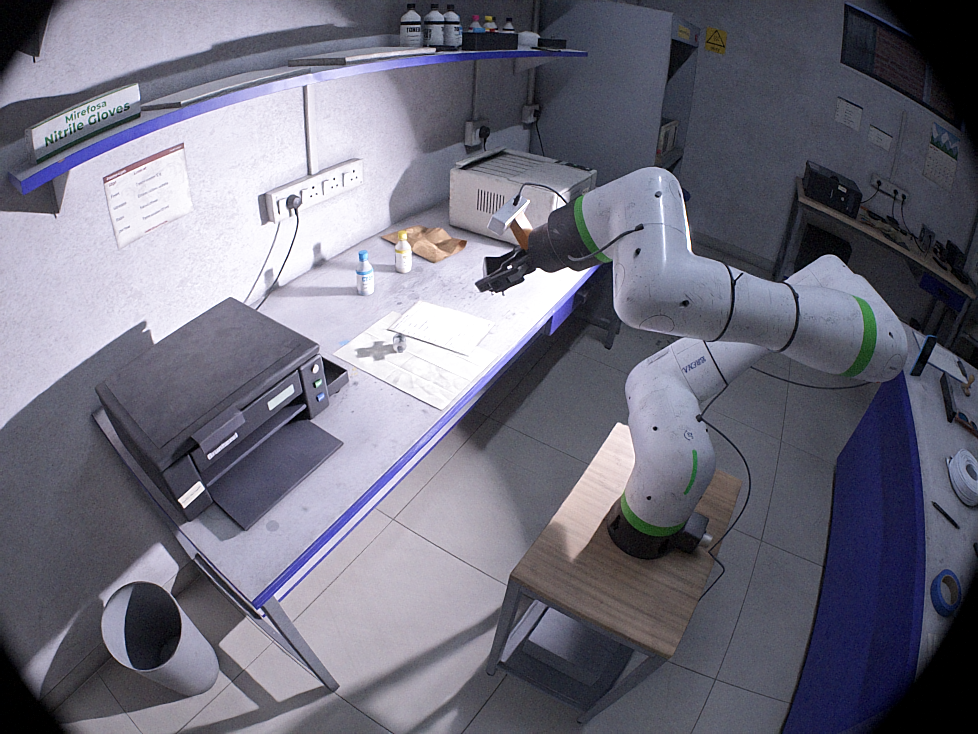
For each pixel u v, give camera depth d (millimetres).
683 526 828
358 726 1076
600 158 2097
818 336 551
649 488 766
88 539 960
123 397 741
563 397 2163
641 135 1929
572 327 2571
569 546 871
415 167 1633
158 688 1033
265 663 1192
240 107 975
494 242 1575
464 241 1535
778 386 2267
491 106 1856
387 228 1635
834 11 1900
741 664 1192
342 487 835
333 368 1045
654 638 716
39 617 798
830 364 572
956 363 1217
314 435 908
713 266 556
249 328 910
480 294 1328
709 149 3106
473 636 1334
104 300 865
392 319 1223
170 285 1017
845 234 2759
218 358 837
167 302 1026
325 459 870
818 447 1928
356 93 1263
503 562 1543
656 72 1727
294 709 1090
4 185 541
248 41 893
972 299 1907
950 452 873
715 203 3301
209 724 987
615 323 2338
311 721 1068
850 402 2177
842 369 575
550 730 1090
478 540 1607
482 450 1917
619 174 2089
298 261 1361
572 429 2018
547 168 1585
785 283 581
